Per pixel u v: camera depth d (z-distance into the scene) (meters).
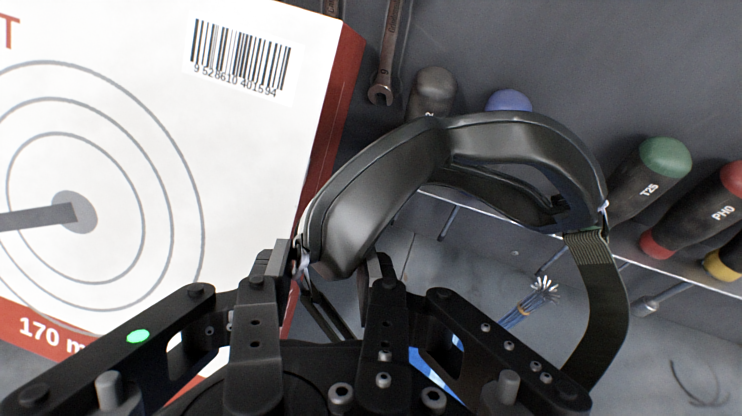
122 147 0.273
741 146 0.275
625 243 0.345
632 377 0.439
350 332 0.157
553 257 0.396
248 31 0.237
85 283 0.312
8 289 0.329
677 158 0.259
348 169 0.152
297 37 0.232
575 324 0.467
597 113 0.290
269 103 0.246
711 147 0.282
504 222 0.419
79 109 0.272
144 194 0.280
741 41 0.228
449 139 0.191
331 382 0.094
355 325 0.436
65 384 0.086
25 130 0.284
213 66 0.246
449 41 0.283
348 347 0.107
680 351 0.463
